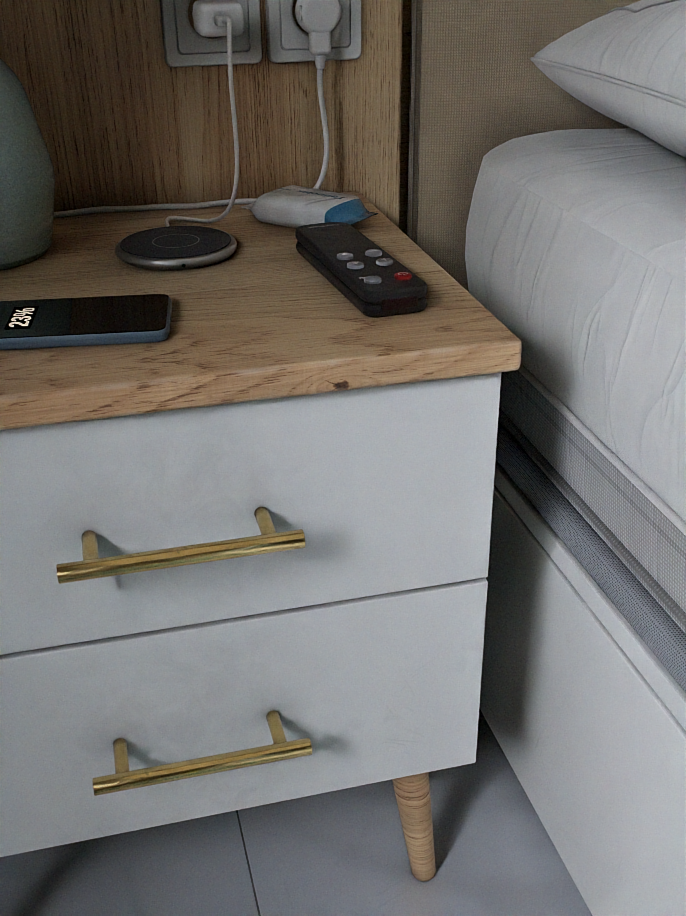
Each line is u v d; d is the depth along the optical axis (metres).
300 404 0.655
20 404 0.597
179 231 0.843
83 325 0.665
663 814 0.729
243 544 0.643
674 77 0.722
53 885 0.950
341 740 0.795
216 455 0.657
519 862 0.968
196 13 0.843
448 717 0.812
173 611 0.703
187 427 0.643
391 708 0.793
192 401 0.623
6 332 0.656
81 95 0.903
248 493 0.675
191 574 0.693
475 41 0.959
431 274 0.775
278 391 0.634
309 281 0.764
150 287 0.755
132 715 0.735
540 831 1.000
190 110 0.931
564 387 0.795
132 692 0.725
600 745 0.816
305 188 0.906
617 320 0.696
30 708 0.710
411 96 0.988
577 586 0.823
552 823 0.936
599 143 0.893
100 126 0.919
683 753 0.690
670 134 0.747
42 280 0.772
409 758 0.822
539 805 0.963
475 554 0.745
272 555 0.702
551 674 0.895
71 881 0.954
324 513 0.697
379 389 0.664
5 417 0.598
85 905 0.931
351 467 0.686
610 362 0.708
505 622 0.989
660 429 0.657
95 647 0.701
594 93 0.841
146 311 0.687
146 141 0.934
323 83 0.949
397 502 0.708
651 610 0.725
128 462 0.644
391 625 0.756
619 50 0.800
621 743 0.779
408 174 1.024
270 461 0.669
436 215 1.033
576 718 0.855
